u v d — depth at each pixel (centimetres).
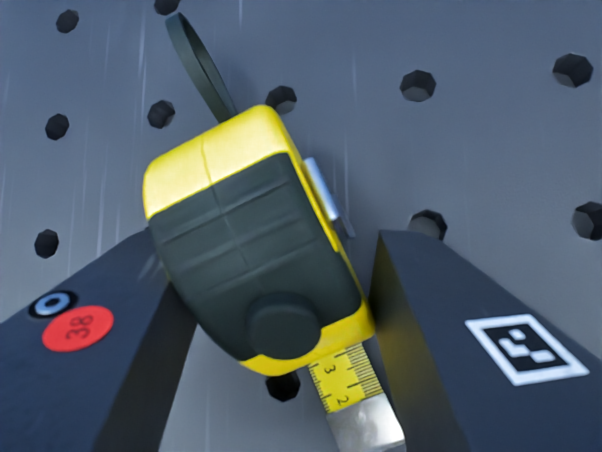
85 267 7.9
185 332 8.8
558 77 13.6
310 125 13.9
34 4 17.5
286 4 14.8
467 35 13.2
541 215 11.9
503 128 12.5
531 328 6.7
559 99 12.3
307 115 14.0
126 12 16.3
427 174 12.8
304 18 14.6
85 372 5.6
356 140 13.5
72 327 6.3
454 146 12.8
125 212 14.9
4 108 16.9
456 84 13.1
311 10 14.6
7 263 15.7
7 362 5.7
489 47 13.0
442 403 5.6
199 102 14.9
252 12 15.1
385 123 13.3
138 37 16.0
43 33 17.1
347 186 13.3
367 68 13.8
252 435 12.7
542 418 5.1
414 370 6.9
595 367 6.0
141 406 6.2
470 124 12.8
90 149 15.7
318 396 12.5
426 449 6.2
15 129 16.6
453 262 8.5
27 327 6.4
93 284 7.4
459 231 12.3
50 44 16.9
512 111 12.6
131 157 15.2
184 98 15.1
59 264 15.2
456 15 13.4
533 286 11.7
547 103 12.4
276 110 15.6
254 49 14.8
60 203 15.6
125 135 15.4
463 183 12.5
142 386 6.2
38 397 5.2
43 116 16.4
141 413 6.2
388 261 8.8
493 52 13.0
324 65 14.1
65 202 15.5
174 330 8.0
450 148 12.8
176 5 16.9
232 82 14.8
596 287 11.3
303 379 12.6
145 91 15.5
